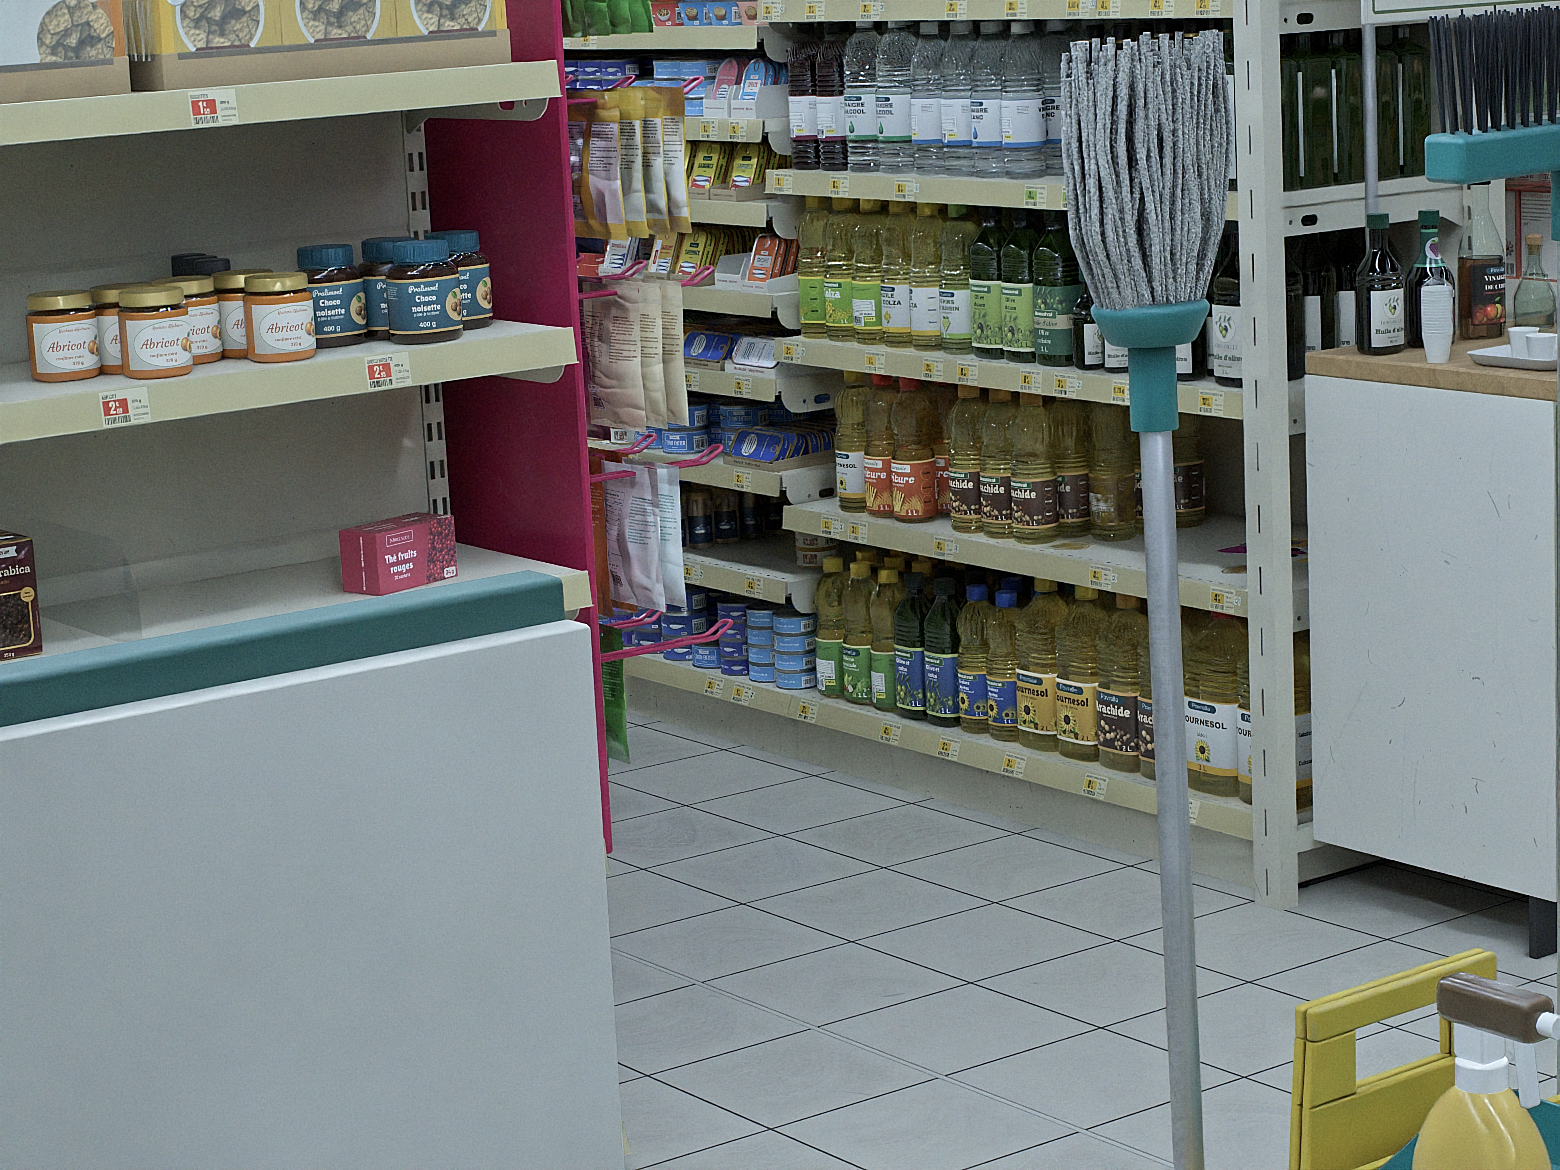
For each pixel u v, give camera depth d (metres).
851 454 6.330
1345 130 5.397
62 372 3.798
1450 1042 2.572
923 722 6.282
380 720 1.470
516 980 1.531
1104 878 5.672
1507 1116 2.099
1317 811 5.459
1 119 3.589
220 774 1.427
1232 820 5.565
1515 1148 2.092
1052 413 5.972
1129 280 2.279
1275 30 5.181
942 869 5.776
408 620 1.496
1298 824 5.527
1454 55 5.546
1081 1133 4.496
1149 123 2.255
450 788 1.496
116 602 4.080
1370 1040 4.800
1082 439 5.975
